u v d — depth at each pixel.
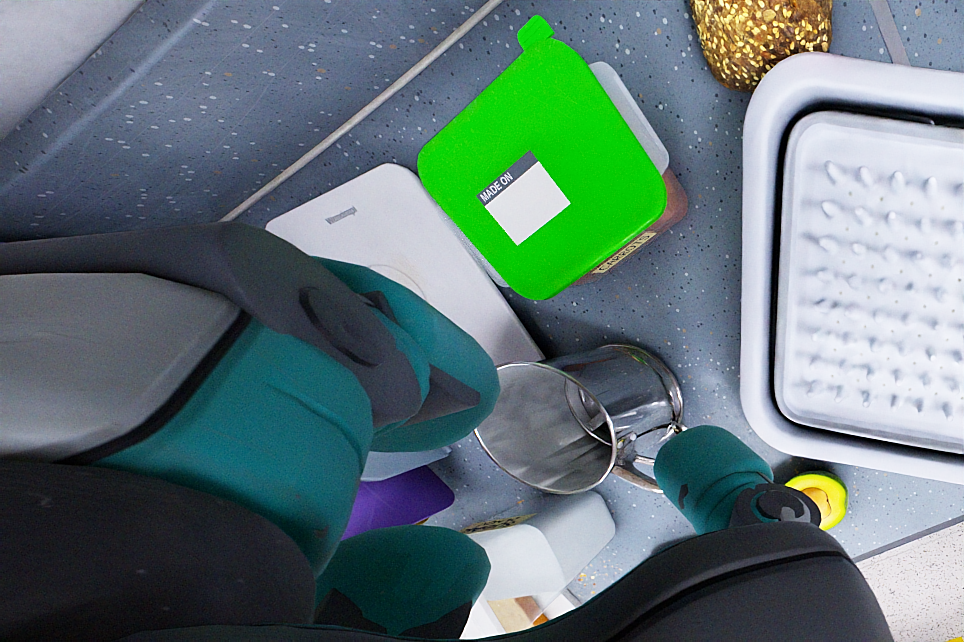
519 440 0.397
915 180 0.353
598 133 0.331
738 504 0.106
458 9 0.367
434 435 0.081
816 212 0.369
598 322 0.457
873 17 0.352
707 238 0.419
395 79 0.395
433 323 0.073
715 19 0.333
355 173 0.428
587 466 0.422
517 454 0.391
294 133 0.402
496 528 0.437
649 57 0.375
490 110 0.333
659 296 0.442
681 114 0.386
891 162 0.350
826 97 0.328
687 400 0.479
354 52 0.363
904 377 0.403
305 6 0.325
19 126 0.342
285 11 0.323
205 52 0.327
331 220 0.427
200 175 0.404
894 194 0.357
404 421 0.069
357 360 0.053
